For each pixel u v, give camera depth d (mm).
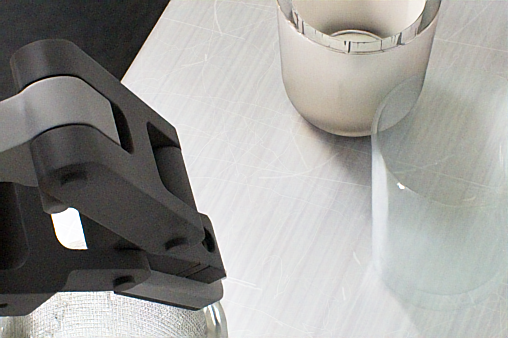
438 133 673
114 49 1398
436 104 683
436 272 629
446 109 681
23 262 272
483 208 648
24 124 237
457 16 714
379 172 660
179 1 723
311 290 625
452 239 639
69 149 232
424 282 626
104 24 1359
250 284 627
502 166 661
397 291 624
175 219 267
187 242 278
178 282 314
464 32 708
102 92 249
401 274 629
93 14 1336
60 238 642
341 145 670
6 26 1278
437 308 619
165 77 695
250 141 672
